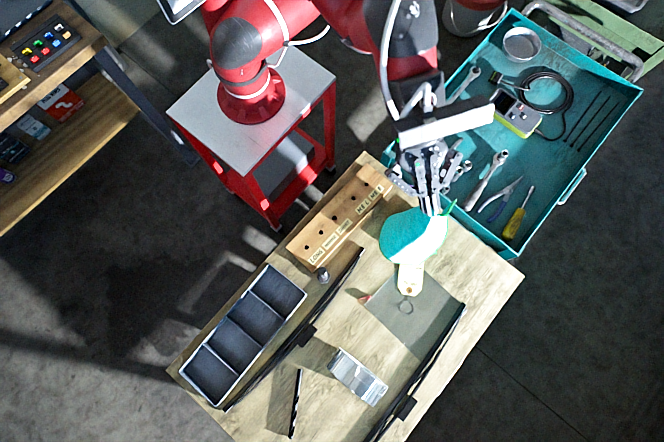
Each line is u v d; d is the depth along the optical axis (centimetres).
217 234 183.8
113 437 162.1
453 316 90.0
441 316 90.5
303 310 91.0
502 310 174.5
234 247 182.2
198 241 183.0
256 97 106.0
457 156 59.3
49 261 180.8
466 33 203.7
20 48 105.3
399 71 50.6
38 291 177.3
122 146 195.4
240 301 90.5
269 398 86.2
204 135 111.3
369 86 203.6
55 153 174.1
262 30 78.0
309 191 189.0
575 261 180.0
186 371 87.3
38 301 176.2
